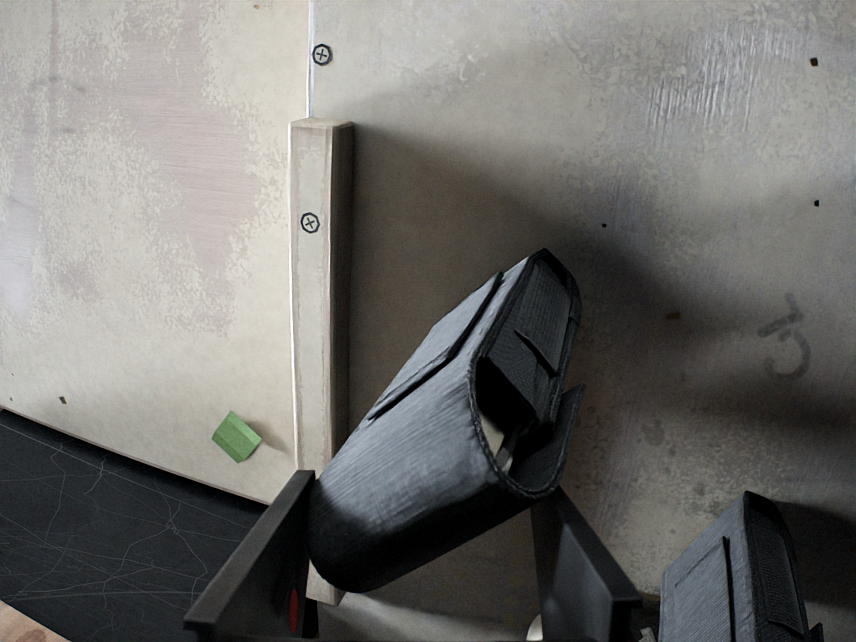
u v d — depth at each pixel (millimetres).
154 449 377
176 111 284
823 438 212
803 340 202
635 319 219
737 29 173
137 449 383
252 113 273
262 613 101
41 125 313
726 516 224
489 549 278
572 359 232
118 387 367
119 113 295
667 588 233
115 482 388
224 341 326
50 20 287
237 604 87
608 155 201
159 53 275
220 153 285
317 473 270
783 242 193
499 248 225
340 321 245
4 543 324
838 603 234
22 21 292
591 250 215
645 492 243
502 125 209
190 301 323
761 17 170
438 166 221
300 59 257
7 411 445
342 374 256
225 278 311
